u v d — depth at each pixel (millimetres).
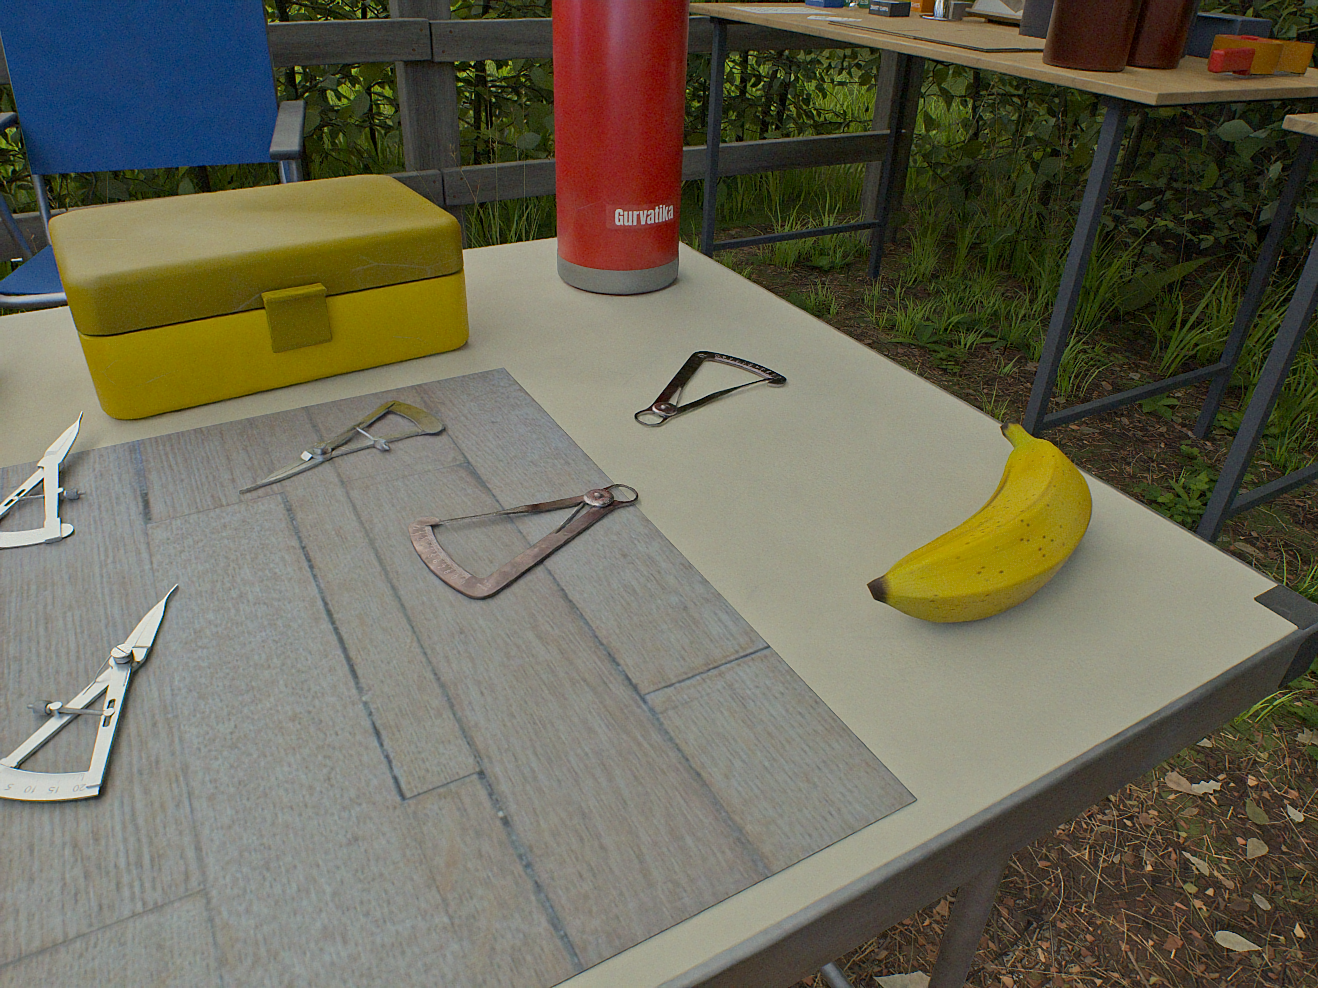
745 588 376
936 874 282
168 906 246
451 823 274
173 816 271
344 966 234
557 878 259
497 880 258
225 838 265
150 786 280
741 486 443
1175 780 1182
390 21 2006
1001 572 345
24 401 491
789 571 387
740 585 378
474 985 232
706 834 274
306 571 374
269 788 281
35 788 273
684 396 523
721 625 355
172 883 252
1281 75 1515
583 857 266
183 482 426
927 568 342
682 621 356
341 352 520
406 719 308
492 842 269
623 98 580
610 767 294
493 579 370
